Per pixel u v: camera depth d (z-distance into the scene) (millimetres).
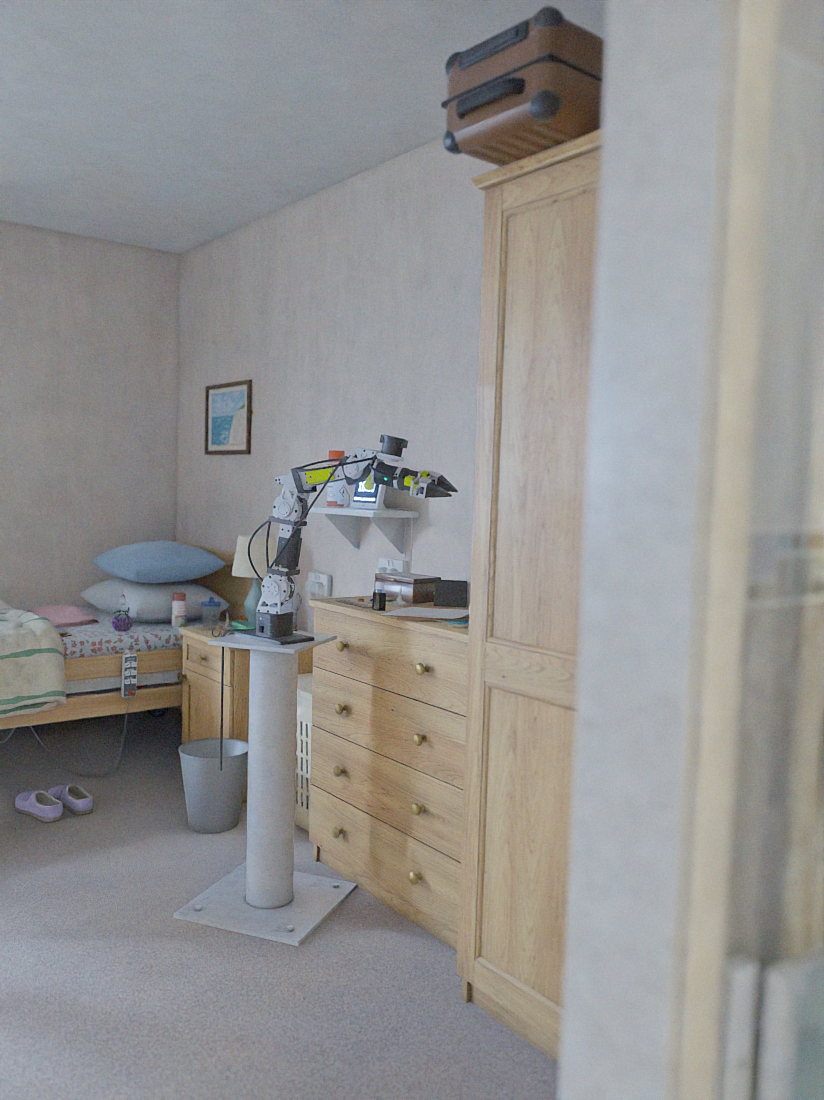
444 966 2346
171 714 4762
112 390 4603
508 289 1999
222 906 2612
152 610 3905
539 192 1908
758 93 824
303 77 2642
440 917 2427
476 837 2109
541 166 1889
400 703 2549
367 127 2998
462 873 2152
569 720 1883
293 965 2328
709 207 823
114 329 4586
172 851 3016
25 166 3480
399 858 2568
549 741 1929
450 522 3069
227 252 4327
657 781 882
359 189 3451
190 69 2612
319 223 3679
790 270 903
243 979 2256
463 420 3005
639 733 898
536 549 1948
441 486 2435
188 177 3550
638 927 904
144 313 4672
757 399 886
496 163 1942
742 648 904
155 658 3749
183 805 3443
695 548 843
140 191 3743
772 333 893
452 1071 1926
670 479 863
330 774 2846
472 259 2953
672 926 872
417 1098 1837
